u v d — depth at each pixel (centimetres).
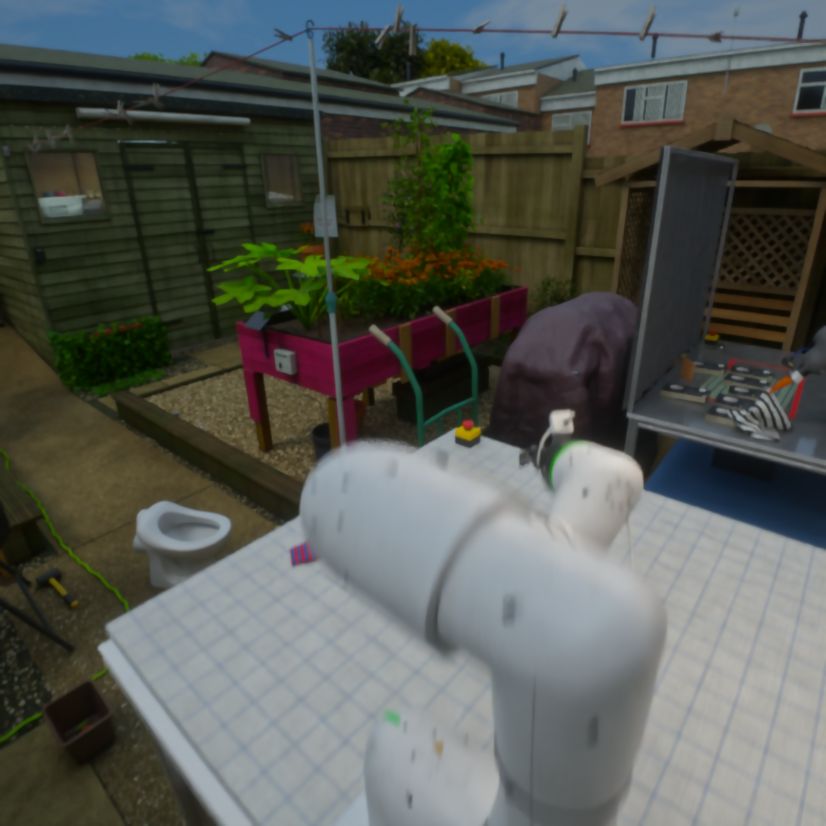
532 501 152.1
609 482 71.0
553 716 28.5
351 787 79.5
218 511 300.2
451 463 44.4
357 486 38.6
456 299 368.2
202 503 308.2
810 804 73.9
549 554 31.0
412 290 314.1
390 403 413.8
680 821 73.1
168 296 579.9
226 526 236.7
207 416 398.7
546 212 519.5
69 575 250.5
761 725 86.1
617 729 28.6
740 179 404.8
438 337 323.6
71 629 218.5
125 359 521.9
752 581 118.5
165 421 363.5
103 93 474.2
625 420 299.3
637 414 226.9
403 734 60.5
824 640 101.9
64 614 226.5
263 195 641.0
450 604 32.1
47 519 293.1
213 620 112.3
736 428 211.6
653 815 74.1
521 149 510.2
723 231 305.6
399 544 34.2
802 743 82.7
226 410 408.7
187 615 113.7
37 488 327.0
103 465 353.8
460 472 43.2
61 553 266.3
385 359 290.6
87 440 390.8
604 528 71.1
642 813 74.5
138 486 327.4
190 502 309.4
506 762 35.0
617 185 467.4
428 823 53.4
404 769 57.5
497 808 42.3
